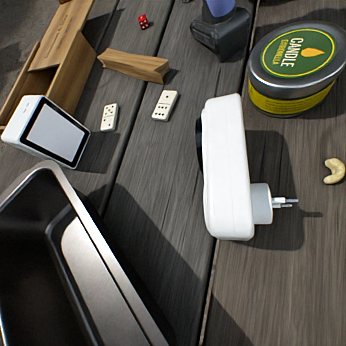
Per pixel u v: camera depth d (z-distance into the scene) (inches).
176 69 11.57
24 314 7.21
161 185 9.28
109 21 16.69
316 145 7.43
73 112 13.70
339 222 6.40
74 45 13.36
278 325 6.09
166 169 9.48
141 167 10.06
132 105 11.89
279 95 7.09
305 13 9.63
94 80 14.26
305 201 6.94
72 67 13.35
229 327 6.51
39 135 9.45
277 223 7.03
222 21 9.10
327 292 5.94
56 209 10.53
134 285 6.82
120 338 7.60
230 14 8.92
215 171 5.62
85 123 12.95
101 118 12.53
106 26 16.48
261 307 6.39
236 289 6.80
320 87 6.60
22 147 9.34
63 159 10.84
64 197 10.39
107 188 10.46
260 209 5.75
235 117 5.98
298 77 6.65
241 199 5.11
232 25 9.08
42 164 8.76
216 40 9.34
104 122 11.82
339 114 7.51
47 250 10.09
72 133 11.08
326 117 7.64
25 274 8.39
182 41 12.22
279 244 6.79
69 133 10.90
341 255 6.11
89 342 7.86
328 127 7.49
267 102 7.80
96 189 10.66
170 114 10.56
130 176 10.12
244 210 4.99
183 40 12.22
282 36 7.44
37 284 8.38
